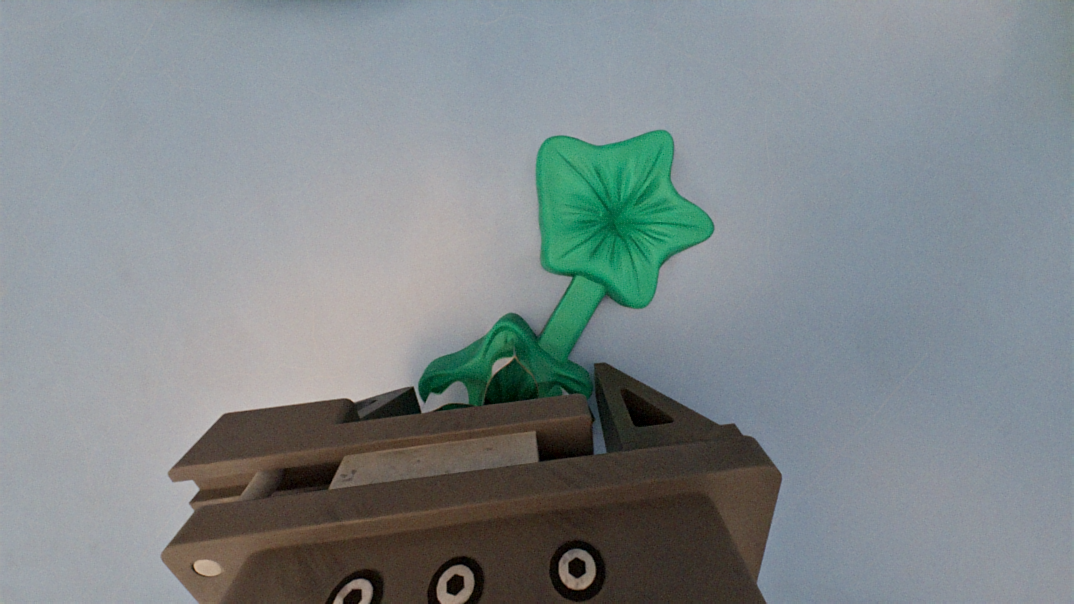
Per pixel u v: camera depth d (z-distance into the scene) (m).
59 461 0.155
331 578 0.059
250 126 0.148
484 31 0.147
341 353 0.153
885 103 0.149
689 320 0.154
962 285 0.154
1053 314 0.155
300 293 0.152
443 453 0.078
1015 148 0.151
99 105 0.147
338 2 0.146
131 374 0.153
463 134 0.149
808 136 0.150
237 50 0.146
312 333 0.153
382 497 0.067
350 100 0.148
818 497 0.158
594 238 0.134
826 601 0.161
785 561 0.160
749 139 0.150
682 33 0.147
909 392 0.156
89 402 0.154
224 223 0.150
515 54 0.147
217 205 0.150
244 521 0.065
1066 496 0.159
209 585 0.068
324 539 0.065
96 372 0.153
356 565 0.061
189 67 0.147
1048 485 0.159
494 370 0.115
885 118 0.150
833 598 0.161
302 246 0.151
